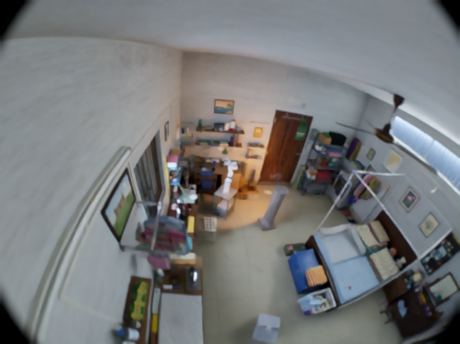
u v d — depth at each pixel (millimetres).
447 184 1446
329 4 181
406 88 527
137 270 1244
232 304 2162
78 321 376
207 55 2764
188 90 3128
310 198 4493
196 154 3999
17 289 159
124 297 896
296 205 4211
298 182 4588
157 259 1165
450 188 1376
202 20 464
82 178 633
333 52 571
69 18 197
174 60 2211
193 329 1271
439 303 904
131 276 1087
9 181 220
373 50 314
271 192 4523
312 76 3117
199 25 547
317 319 1920
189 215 2642
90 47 501
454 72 115
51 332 205
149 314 1298
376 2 110
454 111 294
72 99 493
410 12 82
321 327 1789
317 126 3839
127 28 482
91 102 639
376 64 440
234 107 3438
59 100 415
